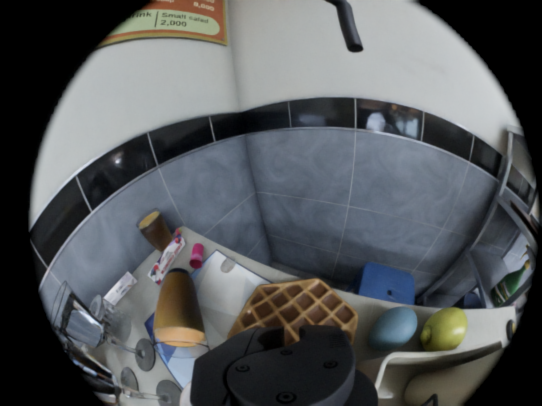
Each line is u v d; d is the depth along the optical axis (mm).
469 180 214
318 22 153
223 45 269
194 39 159
